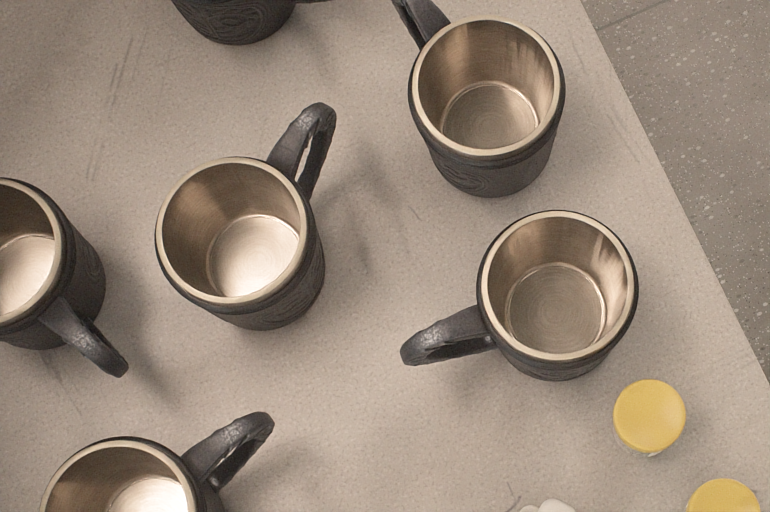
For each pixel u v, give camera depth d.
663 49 1.801
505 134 0.919
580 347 0.892
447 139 0.835
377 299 0.922
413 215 0.932
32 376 0.915
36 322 0.836
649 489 0.896
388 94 0.949
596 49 0.953
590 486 0.897
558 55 0.953
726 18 1.808
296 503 0.897
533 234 0.847
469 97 0.924
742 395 0.907
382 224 0.932
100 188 0.938
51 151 0.944
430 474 0.900
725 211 1.759
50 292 0.827
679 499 0.895
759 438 0.902
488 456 0.901
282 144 0.840
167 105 0.949
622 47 1.802
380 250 0.928
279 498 0.898
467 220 0.931
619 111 0.945
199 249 0.891
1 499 0.899
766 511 0.893
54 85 0.953
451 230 0.930
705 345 0.914
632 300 0.820
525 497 0.896
